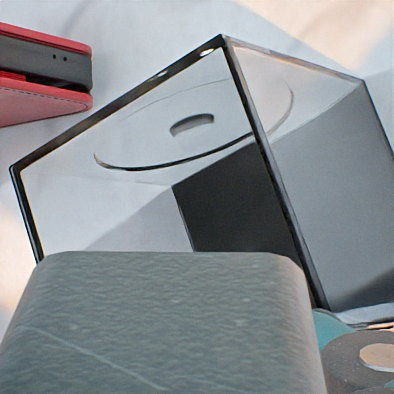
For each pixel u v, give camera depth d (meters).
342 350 0.165
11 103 0.341
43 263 0.052
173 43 0.346
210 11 0.337
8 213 0.387
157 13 0.350
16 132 0.386
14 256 0.384
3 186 0.389
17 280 0.382
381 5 0.302
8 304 0.384
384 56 0.301
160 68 0.348
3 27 0.320
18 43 0.325
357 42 0.306
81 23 0.370
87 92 0.367
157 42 0.350
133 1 0.356
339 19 0.310
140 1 0.355
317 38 0.314
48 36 0.337
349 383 0.156
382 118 0.300
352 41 0.307
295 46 0.318
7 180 0.388
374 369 0.159
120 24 0.359
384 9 0.302
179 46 0.344
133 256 0.052
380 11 0.302
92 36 0.367
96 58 0.365
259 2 0.327
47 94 0.334
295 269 0.052
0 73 0.321
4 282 0.386
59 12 0.376
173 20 0.346
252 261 0.051
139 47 0.354
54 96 0.337
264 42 0.325
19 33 0.325
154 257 0.052
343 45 0.309
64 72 0.342
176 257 0.052
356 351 0.165
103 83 0.363
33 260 0.378
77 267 0.050
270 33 0.324
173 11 0.346
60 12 0.376
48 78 0.338
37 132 0.380
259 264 0.051
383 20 0.302
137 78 0.354
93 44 0.366
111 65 0.361
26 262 0.380
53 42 0.338
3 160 0.389
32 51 0.330
